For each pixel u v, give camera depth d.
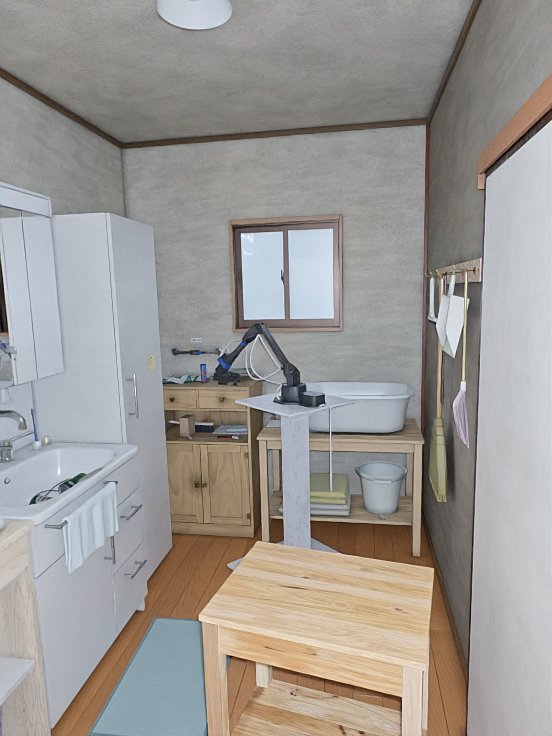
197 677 1.907
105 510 1.818
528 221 1.025
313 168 2.985
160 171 3.141
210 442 2.945
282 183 3.028
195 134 3.008
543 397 0.941
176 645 2.084
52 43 1.890
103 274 2.145
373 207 2.962
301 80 2.280
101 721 1.721
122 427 2.242
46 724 1.577
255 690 1.713
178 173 3.124
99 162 2.894
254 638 1.307
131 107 2.551
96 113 2.621
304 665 1.268
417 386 3.078
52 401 2.280
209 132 2.977
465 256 1.880
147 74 2.176
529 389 1.019
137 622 2.249
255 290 3.226
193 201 3.135
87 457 2.182
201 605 2.360
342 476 3.081
